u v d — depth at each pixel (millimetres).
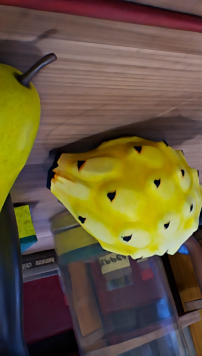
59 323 1098
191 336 1381
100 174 246
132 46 176
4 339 233
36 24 145
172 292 1400
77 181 250
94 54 174
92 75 189
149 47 181
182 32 177
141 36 171
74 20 149
